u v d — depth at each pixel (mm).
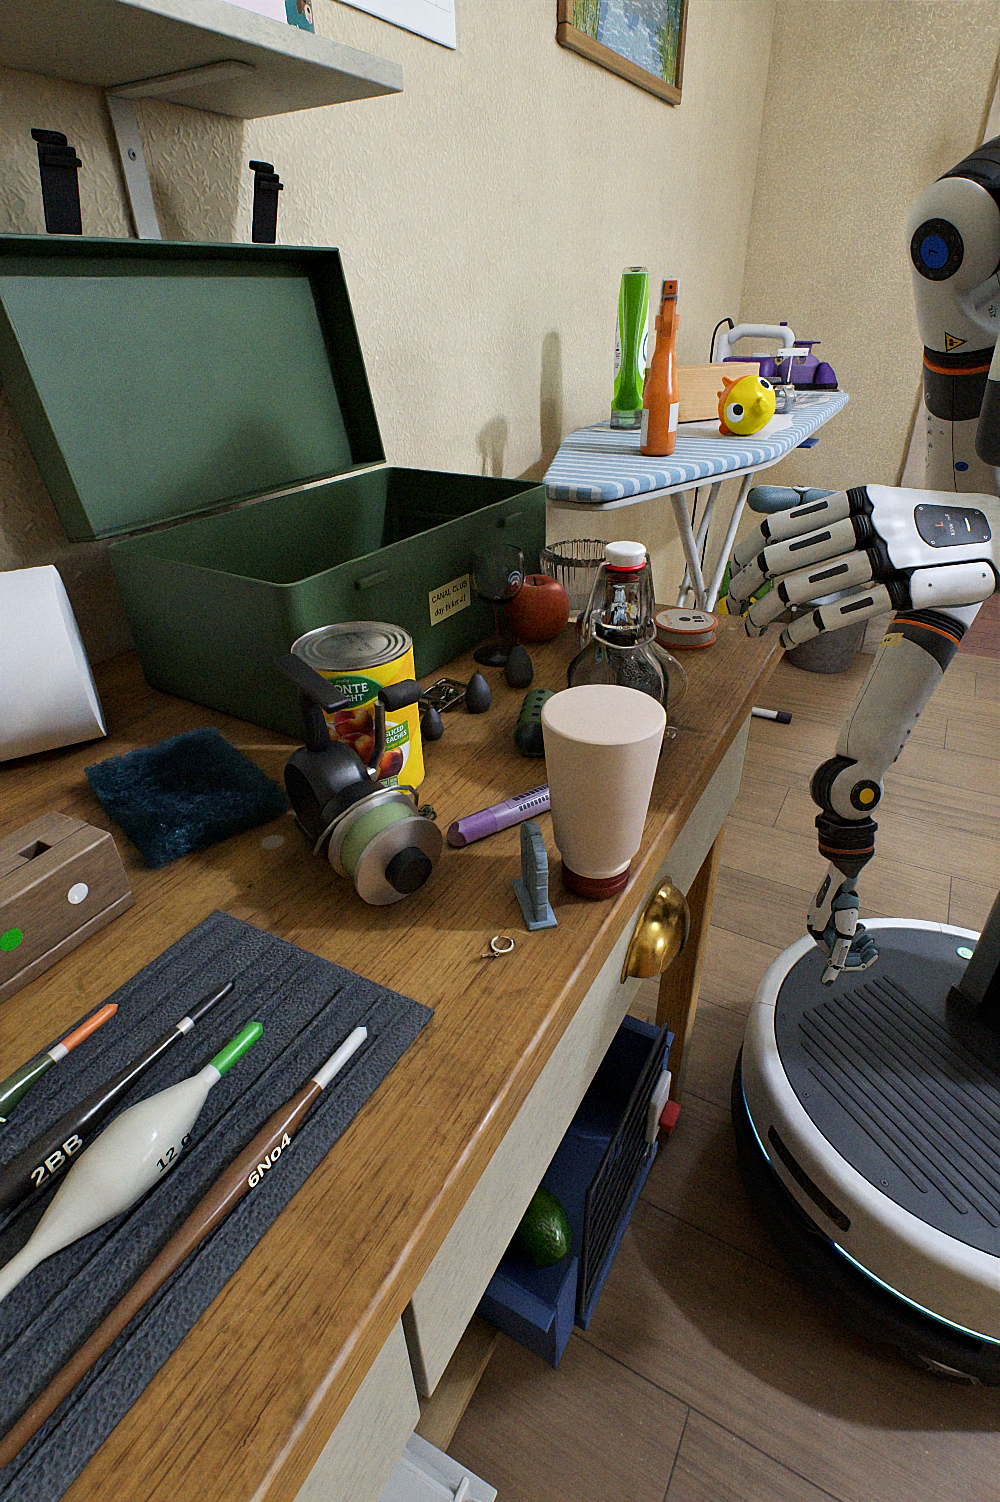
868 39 1912
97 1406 227
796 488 448
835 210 2100
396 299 979
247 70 564
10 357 550
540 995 359
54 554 672
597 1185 645
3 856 381
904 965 1061
